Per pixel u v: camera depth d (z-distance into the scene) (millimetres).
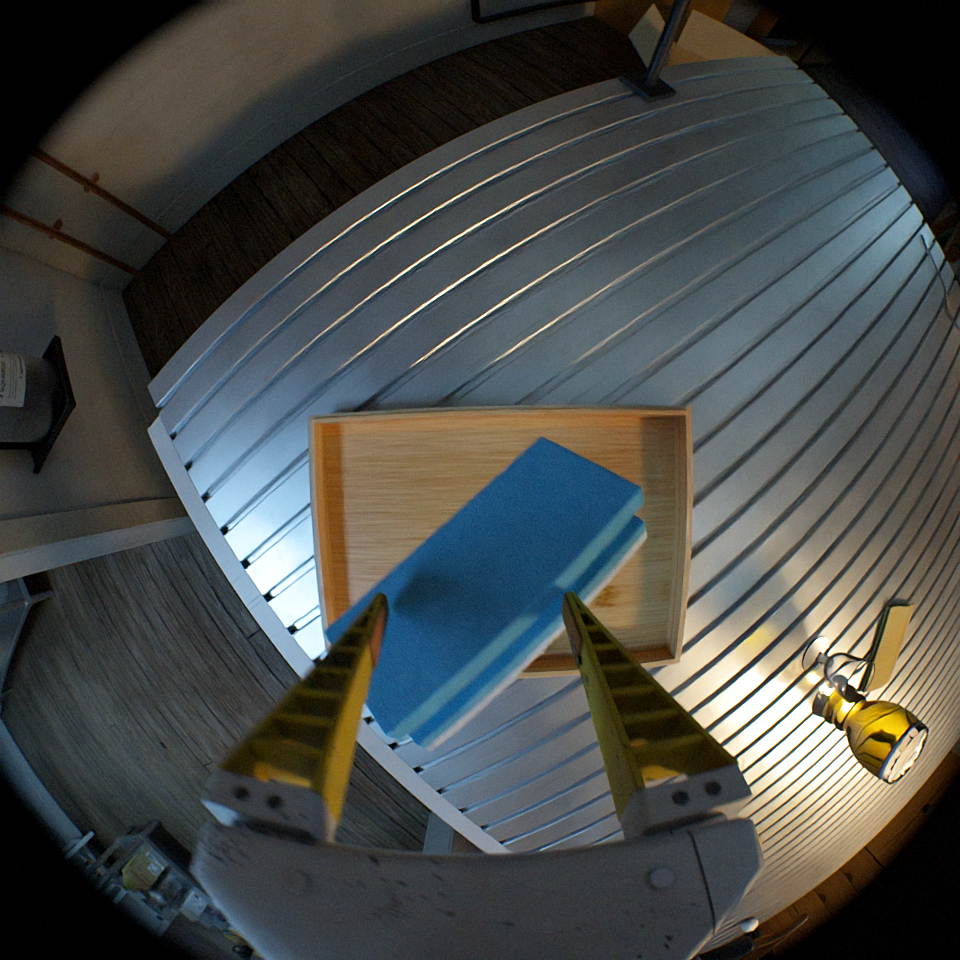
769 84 343
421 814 1207
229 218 1111
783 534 387
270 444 398
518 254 381
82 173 568
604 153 369
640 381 396
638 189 371
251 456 411
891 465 376
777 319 375
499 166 375
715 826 64
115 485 794
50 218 588
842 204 356
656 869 56
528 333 385
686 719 105
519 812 419
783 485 384
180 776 1247
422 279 385
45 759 1344
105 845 1384
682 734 106
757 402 381
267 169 1097
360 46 835
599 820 417
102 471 766
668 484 380
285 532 414
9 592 1030
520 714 418
